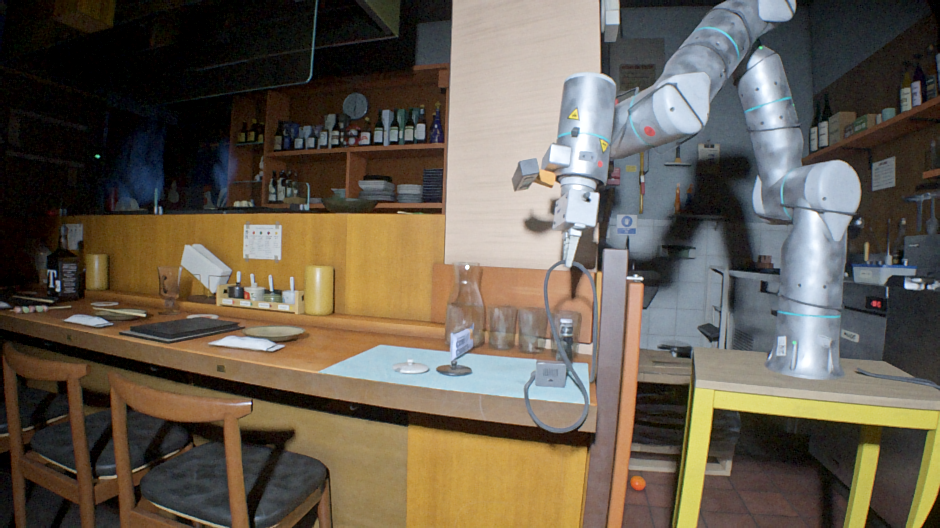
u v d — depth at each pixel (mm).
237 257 1483
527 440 975
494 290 1161
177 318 1282
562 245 1083
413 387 768
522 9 1134
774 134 855
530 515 975
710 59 711
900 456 1214
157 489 875
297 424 1139
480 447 1005
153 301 1481
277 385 845
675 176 3238
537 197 1119
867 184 2299
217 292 1399
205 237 1523
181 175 4403
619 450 830
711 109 3149
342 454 1104
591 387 775
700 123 684
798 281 815
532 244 1128
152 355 942
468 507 1015
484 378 819
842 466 1540
